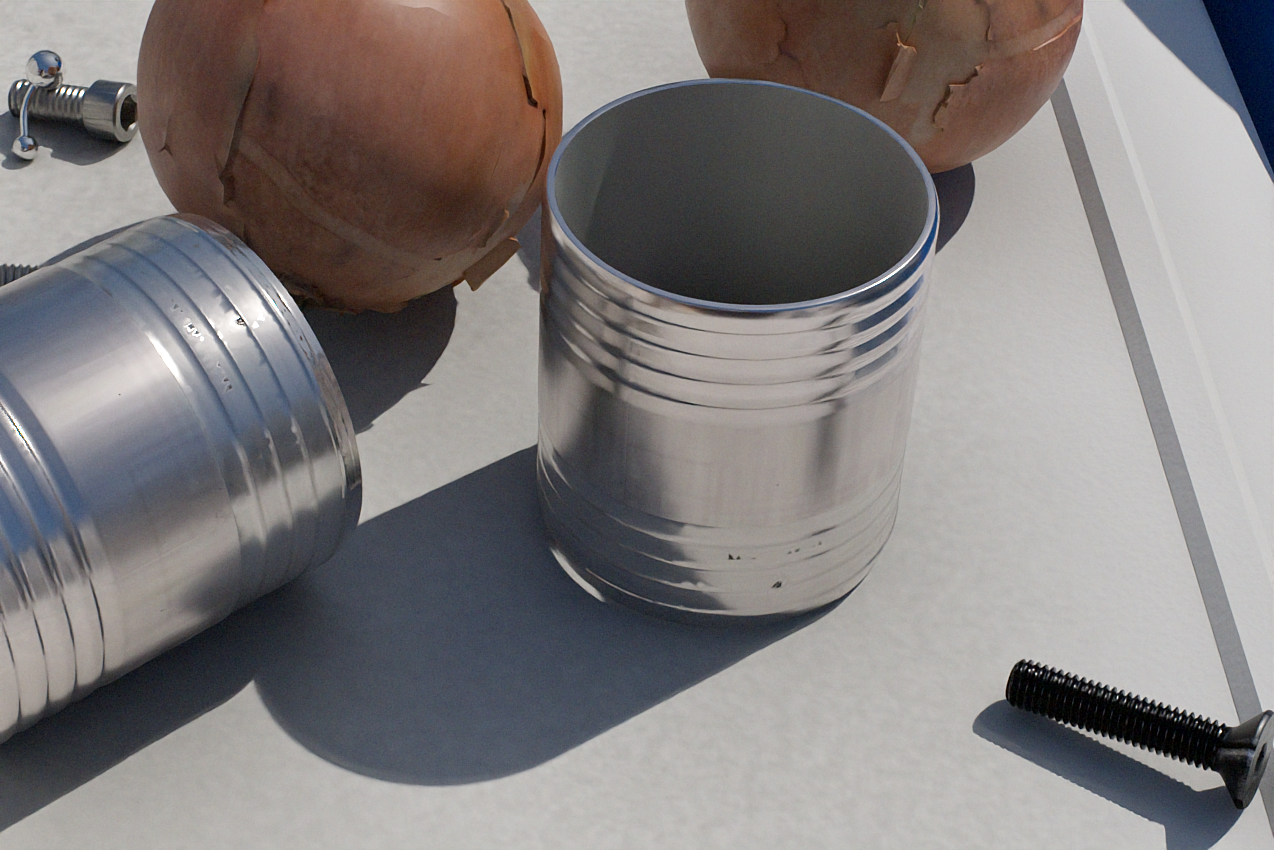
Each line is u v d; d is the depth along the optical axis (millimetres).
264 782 381
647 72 526
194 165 419
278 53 408
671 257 428
